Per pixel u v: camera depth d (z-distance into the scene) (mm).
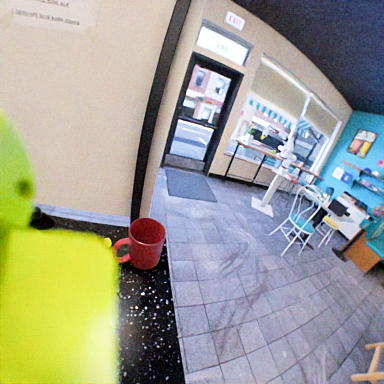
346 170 3122
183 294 984
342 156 3241
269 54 1999
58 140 314
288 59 2072
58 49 206
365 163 2647
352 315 1020
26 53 187
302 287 1275
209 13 1537
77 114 296
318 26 1287
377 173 2287
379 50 1073
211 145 2979
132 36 234
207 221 1851
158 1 201
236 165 3172
